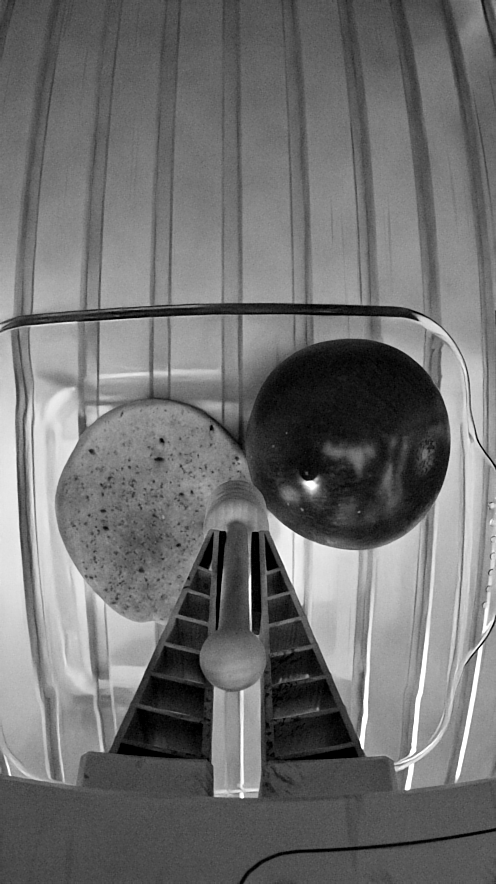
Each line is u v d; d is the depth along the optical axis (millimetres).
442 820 73
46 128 288
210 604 145
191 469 279
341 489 214
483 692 329
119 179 293
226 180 309
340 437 210
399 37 308
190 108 292
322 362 226
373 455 210
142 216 295
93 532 280
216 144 295
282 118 296
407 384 225
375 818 74
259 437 234
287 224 301
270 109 296
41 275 294
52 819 72
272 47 292
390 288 307
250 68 293
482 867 64
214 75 292
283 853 70
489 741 332
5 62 281
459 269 309
